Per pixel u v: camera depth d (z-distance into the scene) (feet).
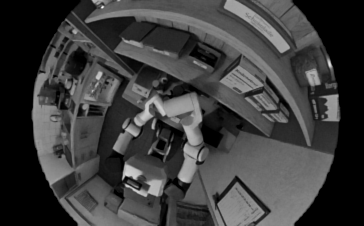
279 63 0.344
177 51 1.056
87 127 3.327
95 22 0.430
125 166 1.306
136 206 3.329
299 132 0.731
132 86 2.507
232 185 1.679
